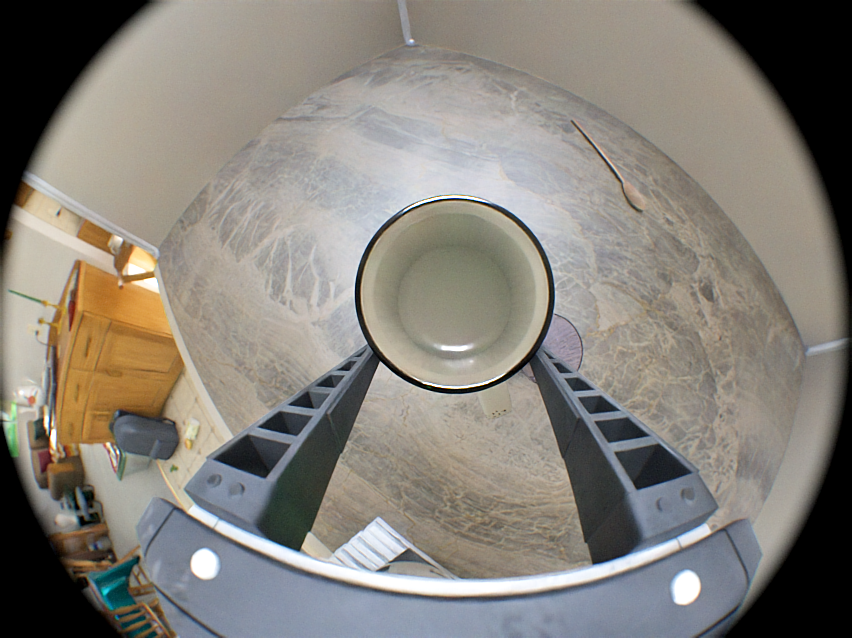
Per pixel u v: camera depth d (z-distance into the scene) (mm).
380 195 466
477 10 394
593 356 365
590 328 374
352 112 547
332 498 366
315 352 417
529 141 462
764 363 286
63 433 451
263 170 539
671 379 335
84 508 867
